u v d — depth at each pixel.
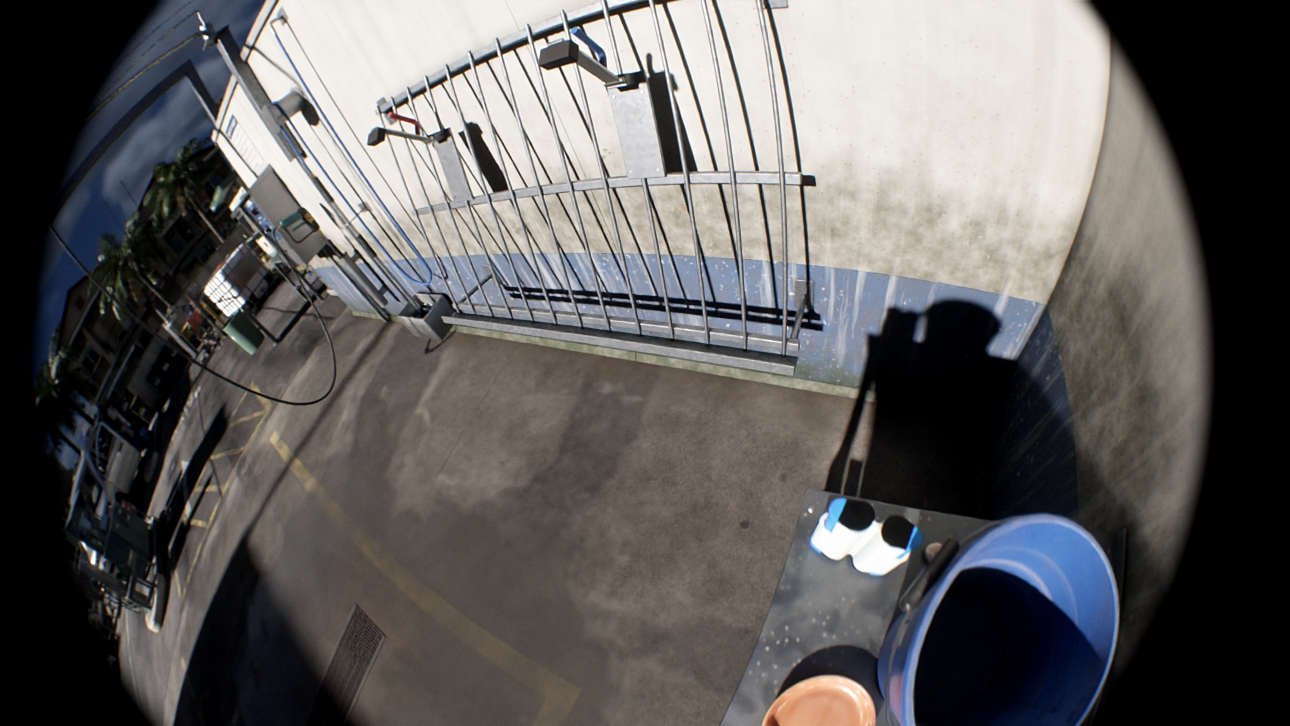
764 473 1.399
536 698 1.110
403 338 2.753
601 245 1.408
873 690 0.370
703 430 1.588
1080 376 0.524
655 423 1.678
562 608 1.312
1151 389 0.254
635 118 0.823
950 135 0.595
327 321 3.599
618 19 0.715
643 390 1.798
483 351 2.327
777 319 1.340
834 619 0.460
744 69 0.720
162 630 1.705
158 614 1.750
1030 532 0.249
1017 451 0.817
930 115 0.589
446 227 1.682
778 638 0.472
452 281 2.075
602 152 1.075
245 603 1.693
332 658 1.348
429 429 2.085
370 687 1.229
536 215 1.406
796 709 0.390
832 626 0.455
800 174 0.753
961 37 0.409
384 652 1.336
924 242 0.842
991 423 1.065
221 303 5.295
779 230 1.050
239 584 1.814
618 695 1.061
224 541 2.149
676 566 1.297
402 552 1.649
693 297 1.436
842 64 0.608
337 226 2.108
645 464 1.579
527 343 2.238
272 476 2.382
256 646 1.457
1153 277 0.241
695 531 1.354
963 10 0.359
